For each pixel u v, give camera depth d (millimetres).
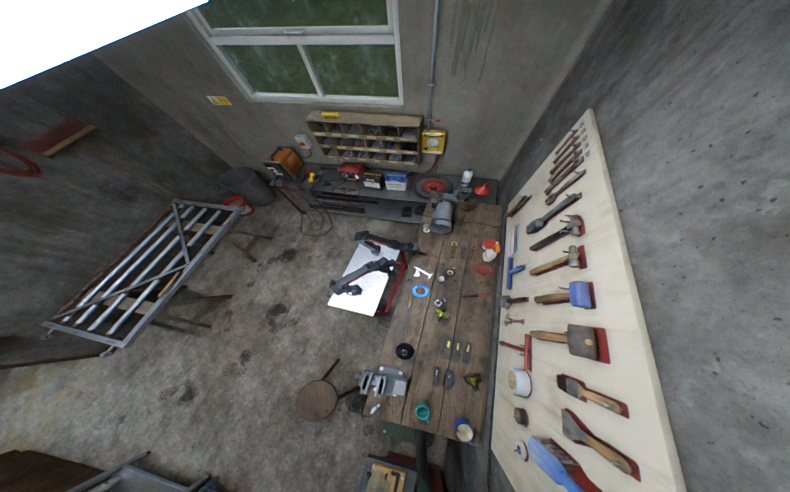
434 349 1349
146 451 1852
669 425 392
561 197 931
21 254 1632
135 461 1745
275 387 2031
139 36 1507
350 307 1493
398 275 2527
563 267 794
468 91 1447
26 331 1737
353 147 1943
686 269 432
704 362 372
